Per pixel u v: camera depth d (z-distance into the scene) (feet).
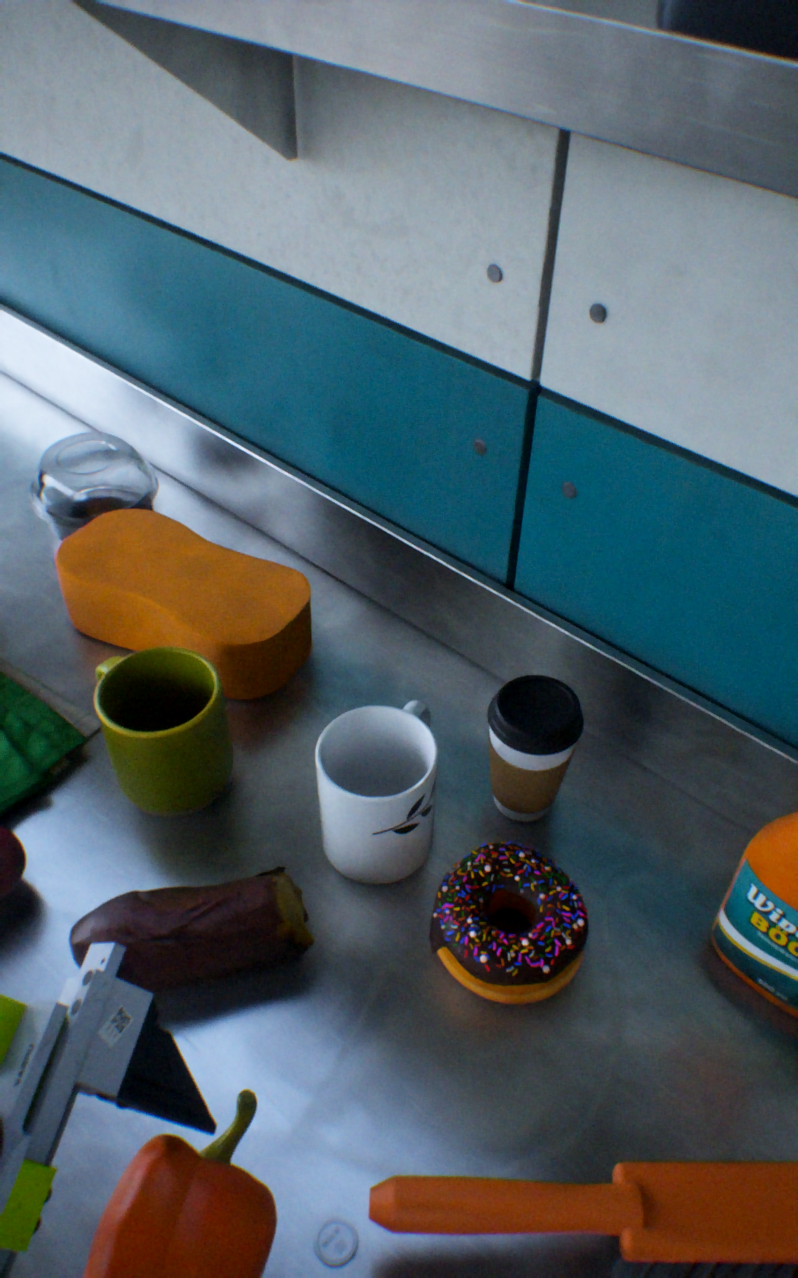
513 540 2.518
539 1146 1.879
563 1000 2.092
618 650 2.437
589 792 2.486
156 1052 1.392
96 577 2.692
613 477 2.190
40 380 3.687
